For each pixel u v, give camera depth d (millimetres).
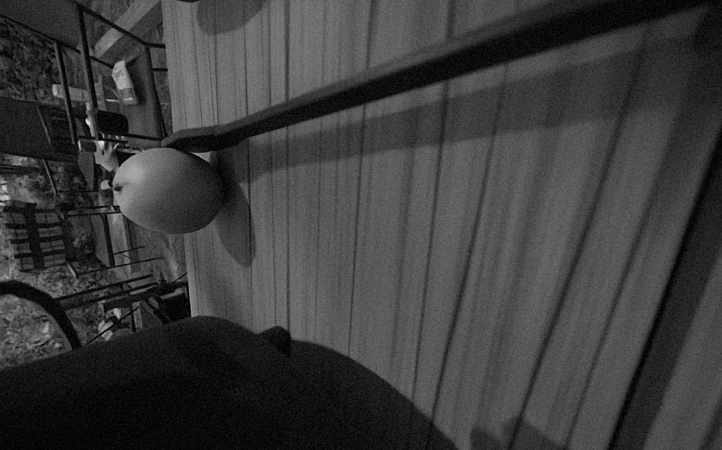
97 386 57
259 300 152
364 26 86
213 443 50
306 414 63
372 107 89
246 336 83
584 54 56
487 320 77
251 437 54
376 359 105
